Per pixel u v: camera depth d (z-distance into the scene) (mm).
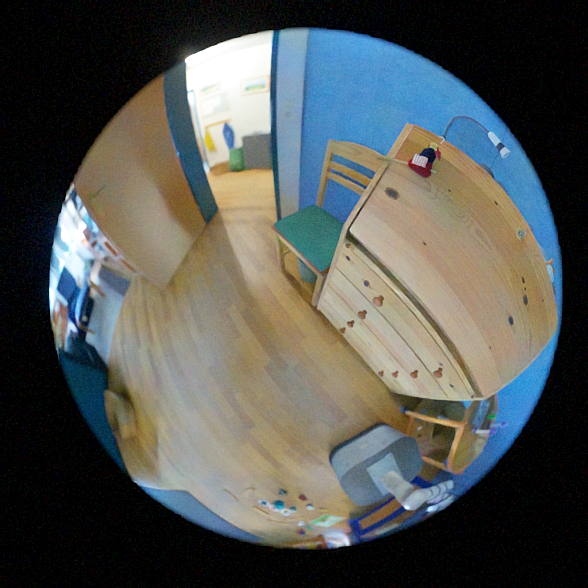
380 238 368
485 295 201
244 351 899
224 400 735
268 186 1800
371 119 364
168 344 842
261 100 1094
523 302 101
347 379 854
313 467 550
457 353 290
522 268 97
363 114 365
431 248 285
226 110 1136
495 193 111
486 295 199
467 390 252
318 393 810
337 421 724
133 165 319
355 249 445
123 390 510
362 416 736
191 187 993
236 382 802
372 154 461
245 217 1469
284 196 1162
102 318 747
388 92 198
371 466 366
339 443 646
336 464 477
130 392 539
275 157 841
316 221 791
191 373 781
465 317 250
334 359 911
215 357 858
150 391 626
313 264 685
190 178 925
